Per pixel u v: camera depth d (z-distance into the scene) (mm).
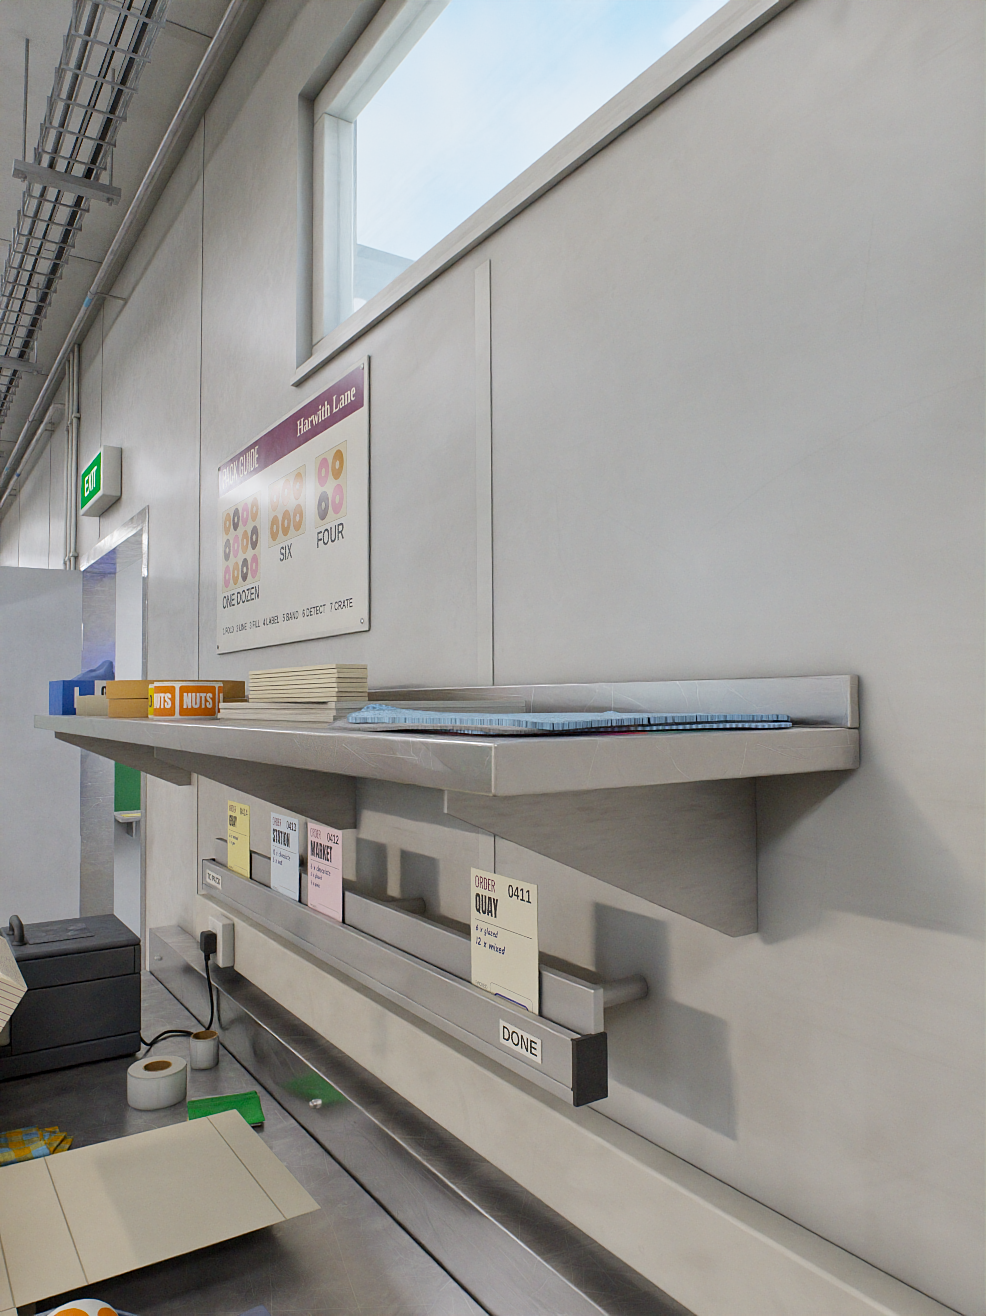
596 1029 717
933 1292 606
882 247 653
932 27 622
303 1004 1432
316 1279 986
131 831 4350
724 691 755
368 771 604
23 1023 1522
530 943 779
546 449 989
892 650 643
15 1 1822
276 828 1291
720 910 712
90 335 3360
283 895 1244
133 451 2702
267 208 1756
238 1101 1418
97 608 3424
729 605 770
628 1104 862
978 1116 584
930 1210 610
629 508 876
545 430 991
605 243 912
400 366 1278
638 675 862
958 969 598
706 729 626
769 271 739
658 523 843
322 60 1545
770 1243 673
